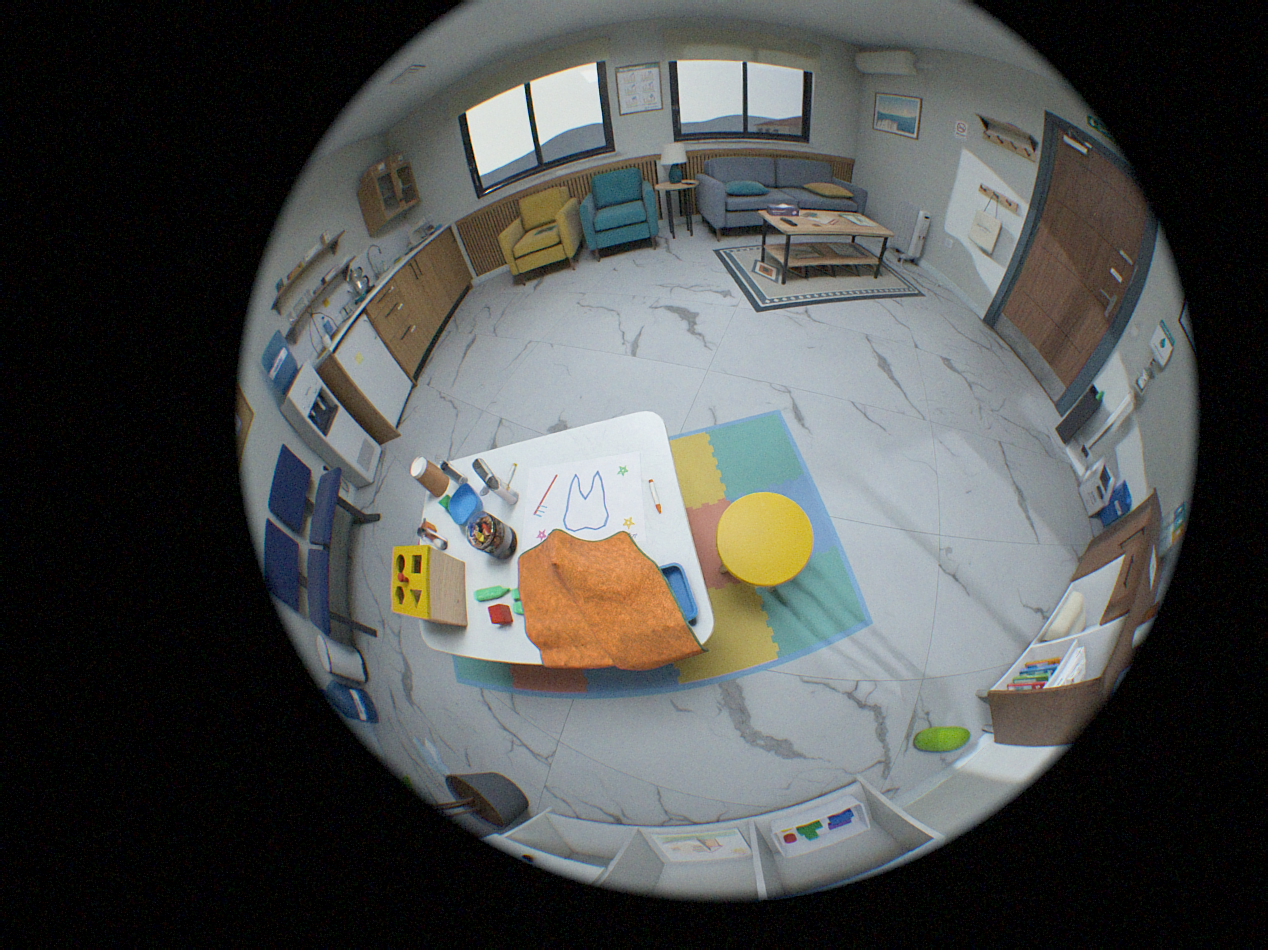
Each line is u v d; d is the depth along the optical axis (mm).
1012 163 901
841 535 1027
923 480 1132
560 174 2149
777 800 391
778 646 798
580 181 2285
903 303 1984
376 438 1235
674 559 542
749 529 778
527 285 2368
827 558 974
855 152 2578
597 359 1639
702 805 388
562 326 1871
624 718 631
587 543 520
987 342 1748
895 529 1018
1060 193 624
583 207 1983
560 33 774
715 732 611
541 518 585
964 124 1075
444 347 1909
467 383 1597
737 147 2424
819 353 1617
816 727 595
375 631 515
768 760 525
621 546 546
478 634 401
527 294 2247
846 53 1392
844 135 2382
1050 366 1328
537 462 673
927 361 1587
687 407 1411
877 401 1405
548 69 1109
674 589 505
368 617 553
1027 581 737
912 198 2183
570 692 666
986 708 428
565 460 677
